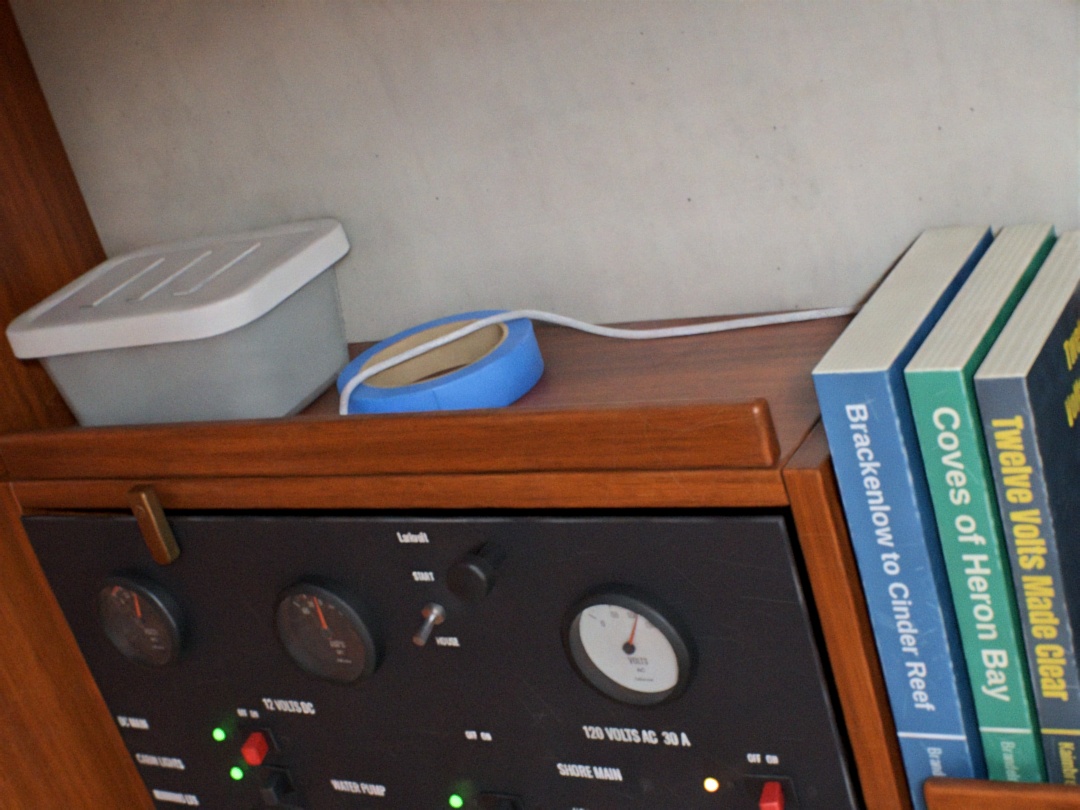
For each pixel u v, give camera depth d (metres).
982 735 0.718
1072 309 0.686
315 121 0.955
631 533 0.747
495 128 0.897
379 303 0.997
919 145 0.783
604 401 0.820
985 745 0.720
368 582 0.848
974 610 0.690
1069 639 0.675
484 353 0.917
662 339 0.872
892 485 0.671
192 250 0.994
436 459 0.792
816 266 0.842
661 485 0.733
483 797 0.883
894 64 0.769
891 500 0.675
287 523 0.857
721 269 0.870
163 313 0.878
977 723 0.725
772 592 0.724
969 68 0.752
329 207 0.980
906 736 0.729
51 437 0.933
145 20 0.981
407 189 0.946
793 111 0.807
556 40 0.852
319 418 0.826
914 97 0.772
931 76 0.763
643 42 0.828
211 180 1.016
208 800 1.020
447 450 0.786
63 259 1.065
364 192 0.962
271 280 0.883
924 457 0.667
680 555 0.739
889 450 0.664
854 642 0.722
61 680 1.052
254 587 0.895
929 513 0.681
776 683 0.747
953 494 0.668
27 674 1.030
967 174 0.777
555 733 0.834
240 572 0.895
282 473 0.850
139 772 1.044
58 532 0.962
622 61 0.839
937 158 0.781
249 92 0.968
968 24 0.741
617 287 0.908
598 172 0.879
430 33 0.887
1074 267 0.708
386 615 0.853
